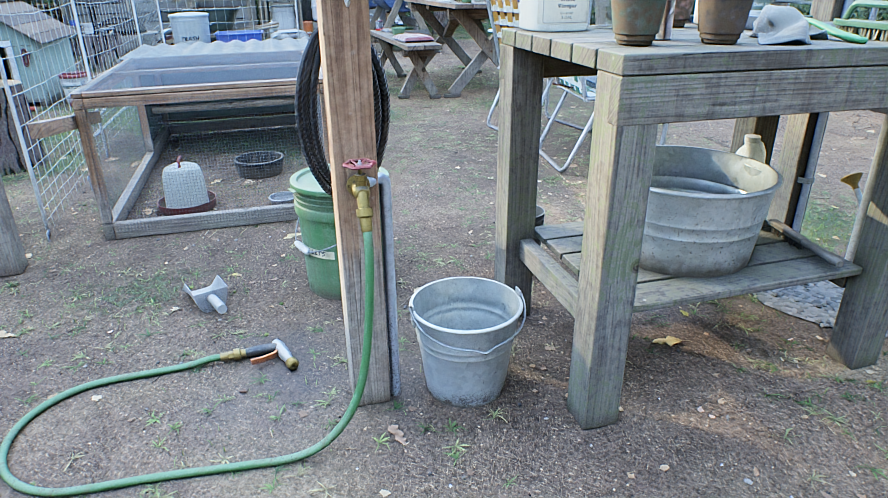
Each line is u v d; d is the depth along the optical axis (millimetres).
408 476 1256
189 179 2609
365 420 1417
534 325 1792
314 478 1252
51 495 1194
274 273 2122
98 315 1866
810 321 1785
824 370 1568
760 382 1527
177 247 2335
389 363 1467
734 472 1251
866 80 1194
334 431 1285
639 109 1081
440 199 2800
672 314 1840
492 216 2598
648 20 1107
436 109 4663
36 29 5044
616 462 1284
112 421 1415
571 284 1470
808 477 1232
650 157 1129
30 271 2154
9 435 1343
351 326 1365
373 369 1428
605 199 1154
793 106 1171
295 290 2006
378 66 1255
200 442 1351
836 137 3814
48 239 2400
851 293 1537
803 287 1974
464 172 3176
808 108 1183
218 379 1564
